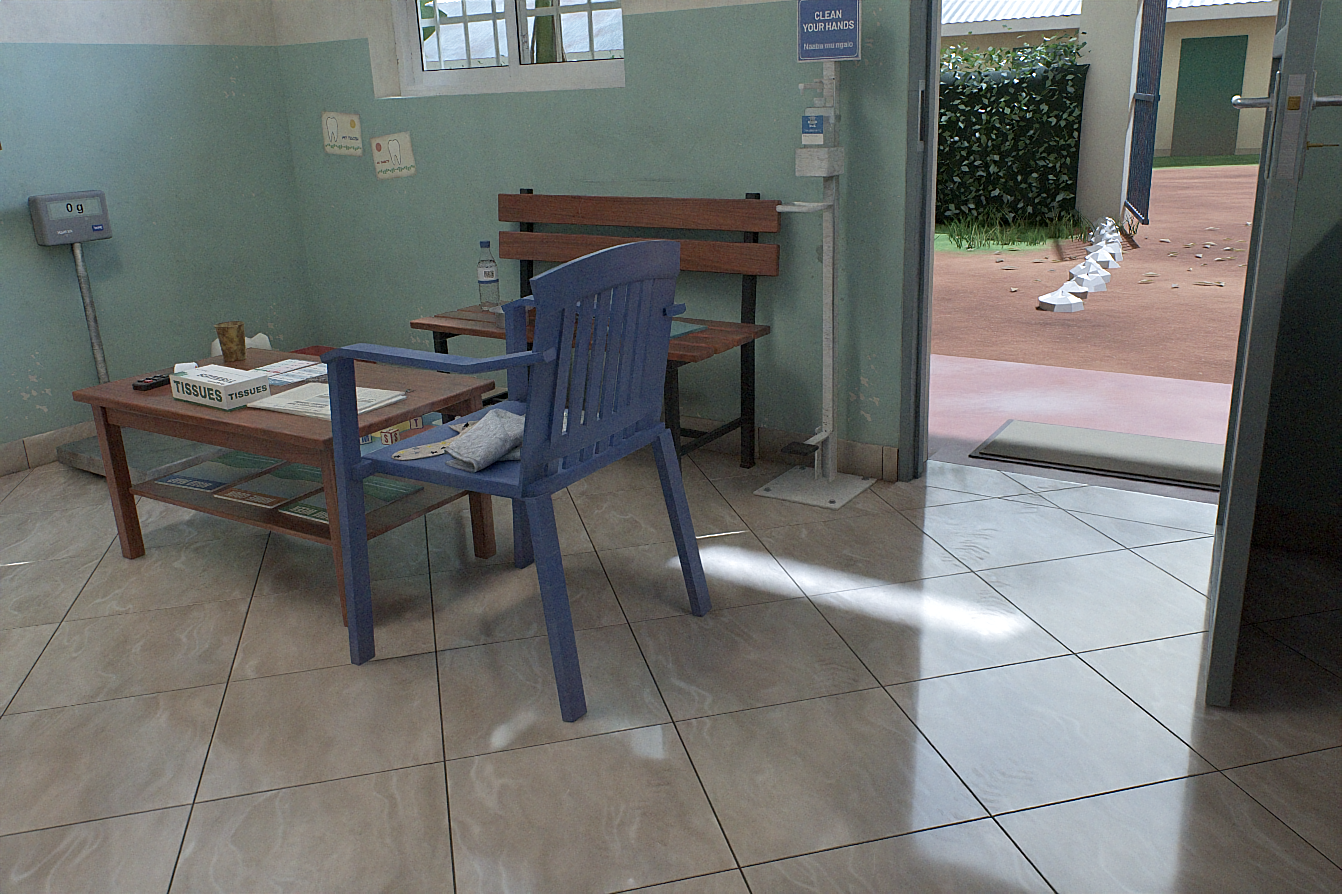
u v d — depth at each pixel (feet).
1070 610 7.634
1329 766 5.822
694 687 6.842
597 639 7.493
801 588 8.134
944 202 29.707
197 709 6.819
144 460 10.876
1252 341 5.730
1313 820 5.410
